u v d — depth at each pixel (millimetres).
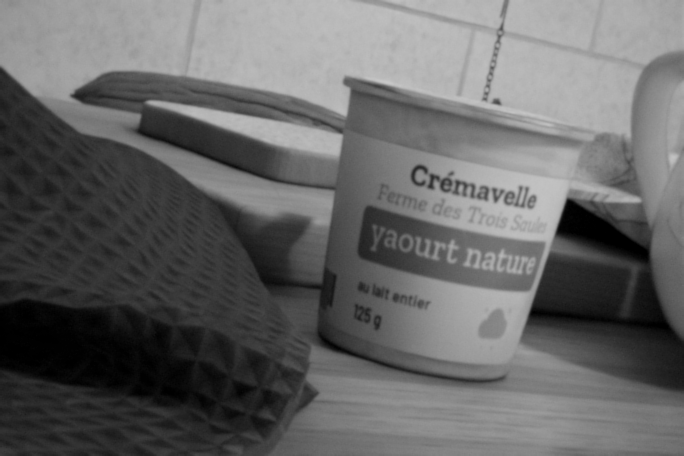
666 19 1068
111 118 619
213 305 312
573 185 590
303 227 441
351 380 340
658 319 527
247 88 813
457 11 983
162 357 266
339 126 812
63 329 271
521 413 345
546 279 495
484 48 1000
